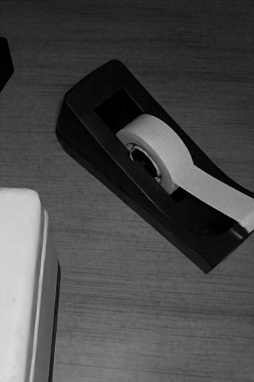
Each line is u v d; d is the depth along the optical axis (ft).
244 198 1.037
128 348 1.162
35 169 1.374
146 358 1.146
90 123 1.189
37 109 1.445
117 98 1.220
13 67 1.493
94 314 1.204
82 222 1.296
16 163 1.390
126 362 1.151
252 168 1.274
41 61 1.508
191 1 1.509
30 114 1.443
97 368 1.156
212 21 1.468
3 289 0.795
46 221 0.943
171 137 1.113
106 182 1.282
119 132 1.191
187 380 1.113
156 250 1.237
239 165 1.283
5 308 0.783
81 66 1.478
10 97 1.476
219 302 1.165
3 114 1.457
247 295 1.159
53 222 1.309
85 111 1.191
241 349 1.117
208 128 1.337
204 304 1.169
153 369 1.135
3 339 0.766
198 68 1.413
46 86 1.470
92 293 1.224
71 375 1.160
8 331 0.769
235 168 1.282
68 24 1.546
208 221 1.097
